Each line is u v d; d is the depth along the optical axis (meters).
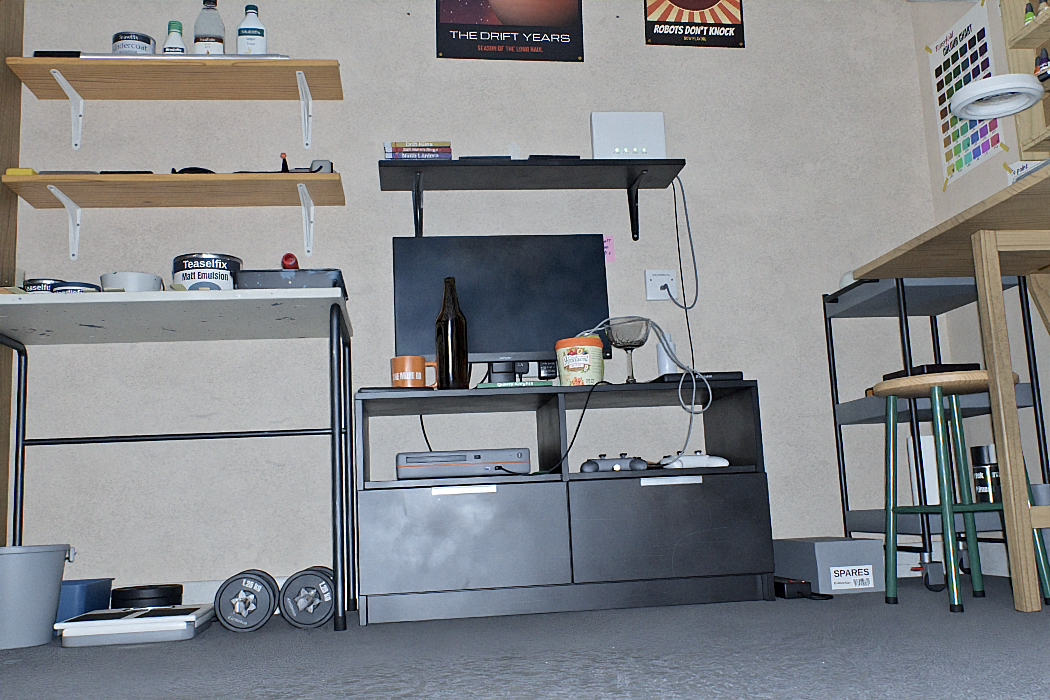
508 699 1.235
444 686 1.345
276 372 2.640
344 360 2.608
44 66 2.490
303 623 2.157
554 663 1.503
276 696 1.329
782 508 2.740
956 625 1.713
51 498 2.526
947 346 2.871
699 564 2.231
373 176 2.755
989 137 2.646
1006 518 1.882
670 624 1.917
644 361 2.761
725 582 2.286
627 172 2.691
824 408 2.799
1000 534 2.648
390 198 2.751
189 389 2.607
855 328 2.848
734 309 2.815
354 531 2.548
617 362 2.751
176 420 2.591
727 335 2.800
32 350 2.577
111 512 2.537
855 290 2.605
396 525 2.169
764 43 2.957
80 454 2.550
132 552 2.528
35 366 2.572
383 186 2.711
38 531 2.510
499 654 1.625
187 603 2.509
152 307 2.183
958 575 1.896
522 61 2.859
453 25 2.851
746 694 1.195
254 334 2.553
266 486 2.591
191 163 2.702
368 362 2.672
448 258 2.543
